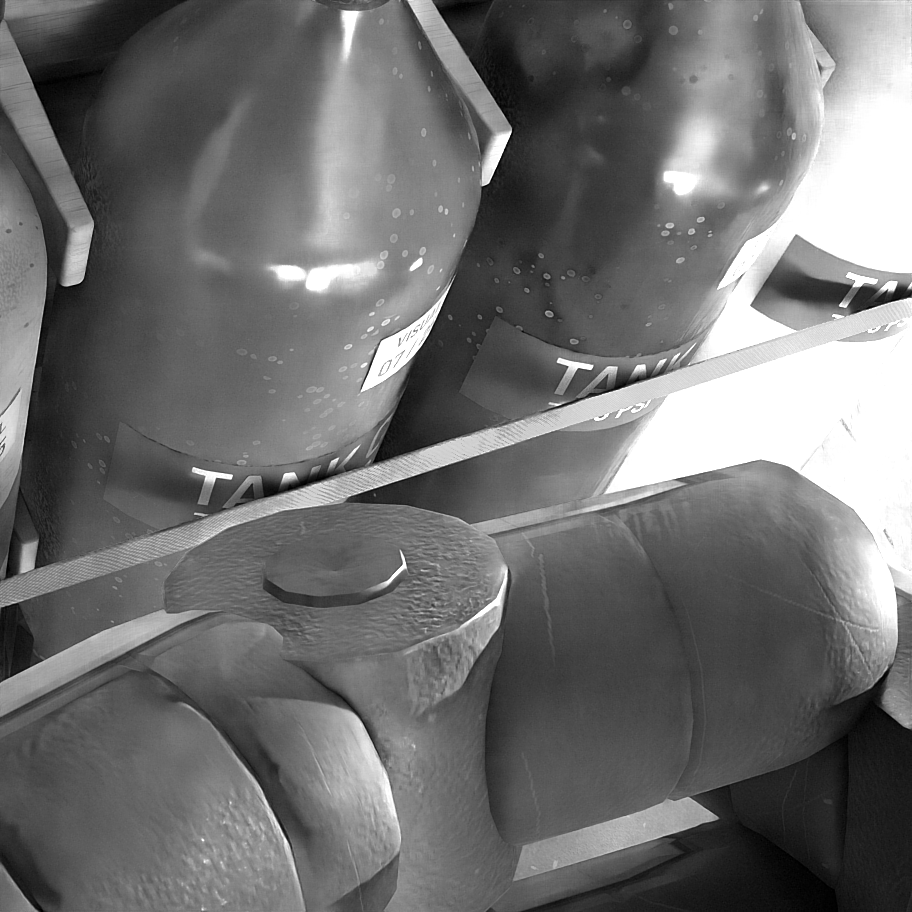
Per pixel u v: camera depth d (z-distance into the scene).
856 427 1.429
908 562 1.417
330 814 0.073
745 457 1.215
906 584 0.103
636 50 0.830
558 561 0.084
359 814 0.074
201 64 0.733
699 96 0.834
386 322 0.791
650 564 0.085
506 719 0.081
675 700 0.083
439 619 0.078
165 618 0.079
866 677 0.088
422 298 0.797
